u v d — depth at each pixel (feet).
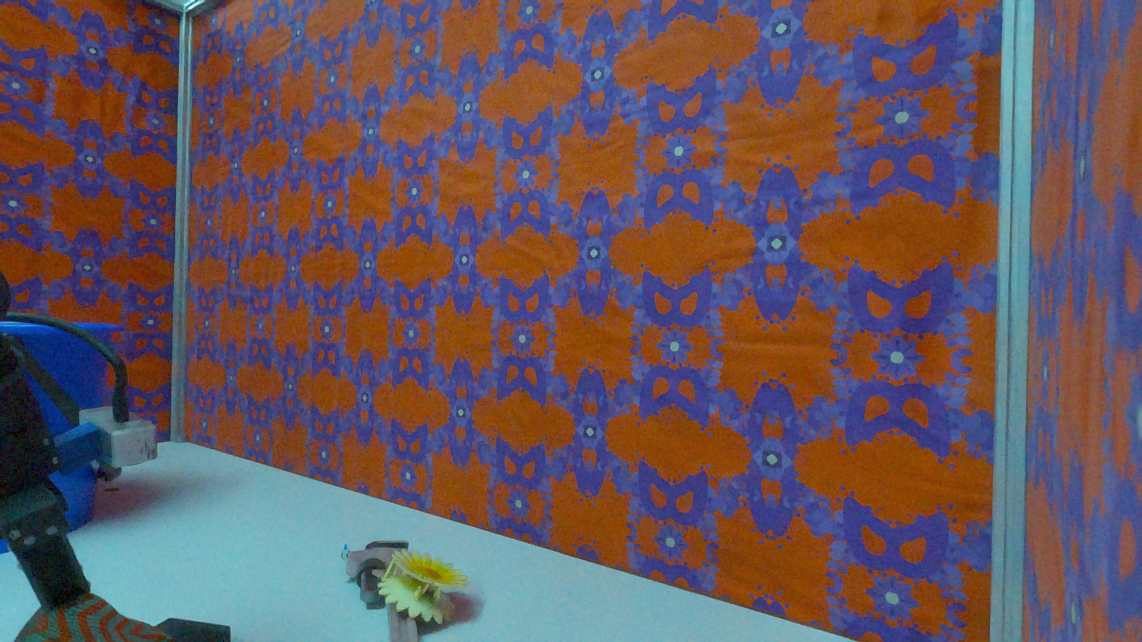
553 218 2.336
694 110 2.007
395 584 1.764
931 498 1.605
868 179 1.703
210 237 3.926
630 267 2.138
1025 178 1.449
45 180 3.493
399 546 2.199
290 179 3.396
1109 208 0.732
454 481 2.622
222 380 3.808
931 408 1.608
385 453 2.890
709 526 1.957
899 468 1.649
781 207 1.840
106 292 3.755
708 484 1.961
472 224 2.583
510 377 2.449
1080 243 0.891
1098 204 0.787
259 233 3.578
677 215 2.037
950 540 1.579
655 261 2.082
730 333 1.926
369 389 2.966
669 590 1.996
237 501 2.826
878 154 1.690
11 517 1.068
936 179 1.609
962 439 1.567
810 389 1.784
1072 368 0.930
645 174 2.109
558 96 2.330
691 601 1.921
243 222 3.687
